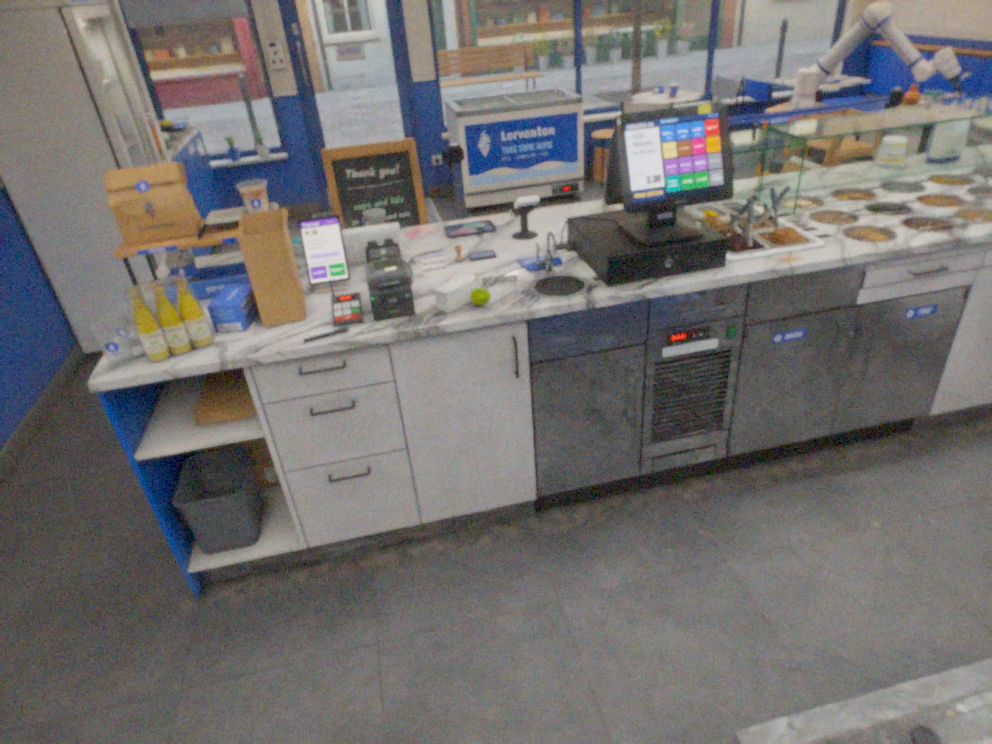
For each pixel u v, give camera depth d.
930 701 0.885
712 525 2.381
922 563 2.167
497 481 2.300
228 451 2.347
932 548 2.217
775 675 1.870
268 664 2.022
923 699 0.888
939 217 2.347
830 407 2.482
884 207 2.535
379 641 2.064
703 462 2.573
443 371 2.024
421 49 5.605
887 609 2.028
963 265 2.273
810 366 2.354
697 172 1.978
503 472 2.285
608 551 2.311
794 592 2.107
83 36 3.131
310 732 1.827
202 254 4.821
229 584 2.309
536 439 2.243
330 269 2.173
